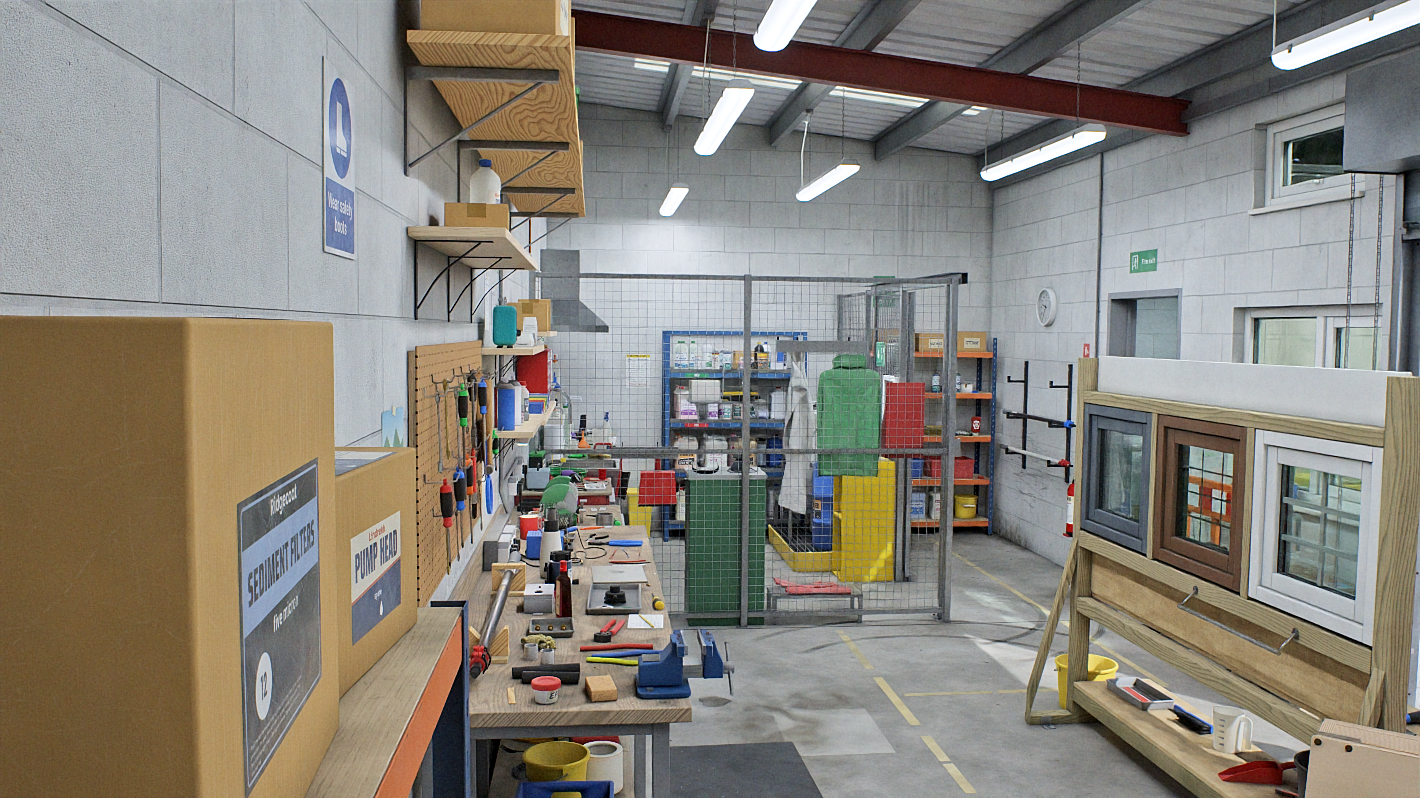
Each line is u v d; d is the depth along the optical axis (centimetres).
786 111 875.6
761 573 658.4
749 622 659.4
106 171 92.7
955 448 672.2
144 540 40.9
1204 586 386.8
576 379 951.1
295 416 58.9
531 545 413.6
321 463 66.1
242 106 129.0
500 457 477.6
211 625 43.4
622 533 471.7
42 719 40.7
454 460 310.7
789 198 962.2
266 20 137.9
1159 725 437.3
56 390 40.1
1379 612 297.9
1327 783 168.5
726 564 655.6
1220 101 610.9
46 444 40.1
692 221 953.9
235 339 47.1
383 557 87.2
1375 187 493.2
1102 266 768.2
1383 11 332.6
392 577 89.7
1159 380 431.9
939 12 595.1
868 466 663.6
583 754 359.8
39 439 40.1
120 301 95.8
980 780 431.3
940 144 953.7
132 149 98.0
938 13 602.5
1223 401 387.0
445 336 308.5
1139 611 446.7
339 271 179.6
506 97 270.9
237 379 47.4
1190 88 624.9
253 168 133.5
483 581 378.7
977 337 957.4
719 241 957.7
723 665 268.6
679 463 921.7
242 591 47.9
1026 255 905.5
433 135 282.8
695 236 955.0
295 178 152.5
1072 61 657.3
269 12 139.1
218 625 44.4
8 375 39.7
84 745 41.0
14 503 40.0
